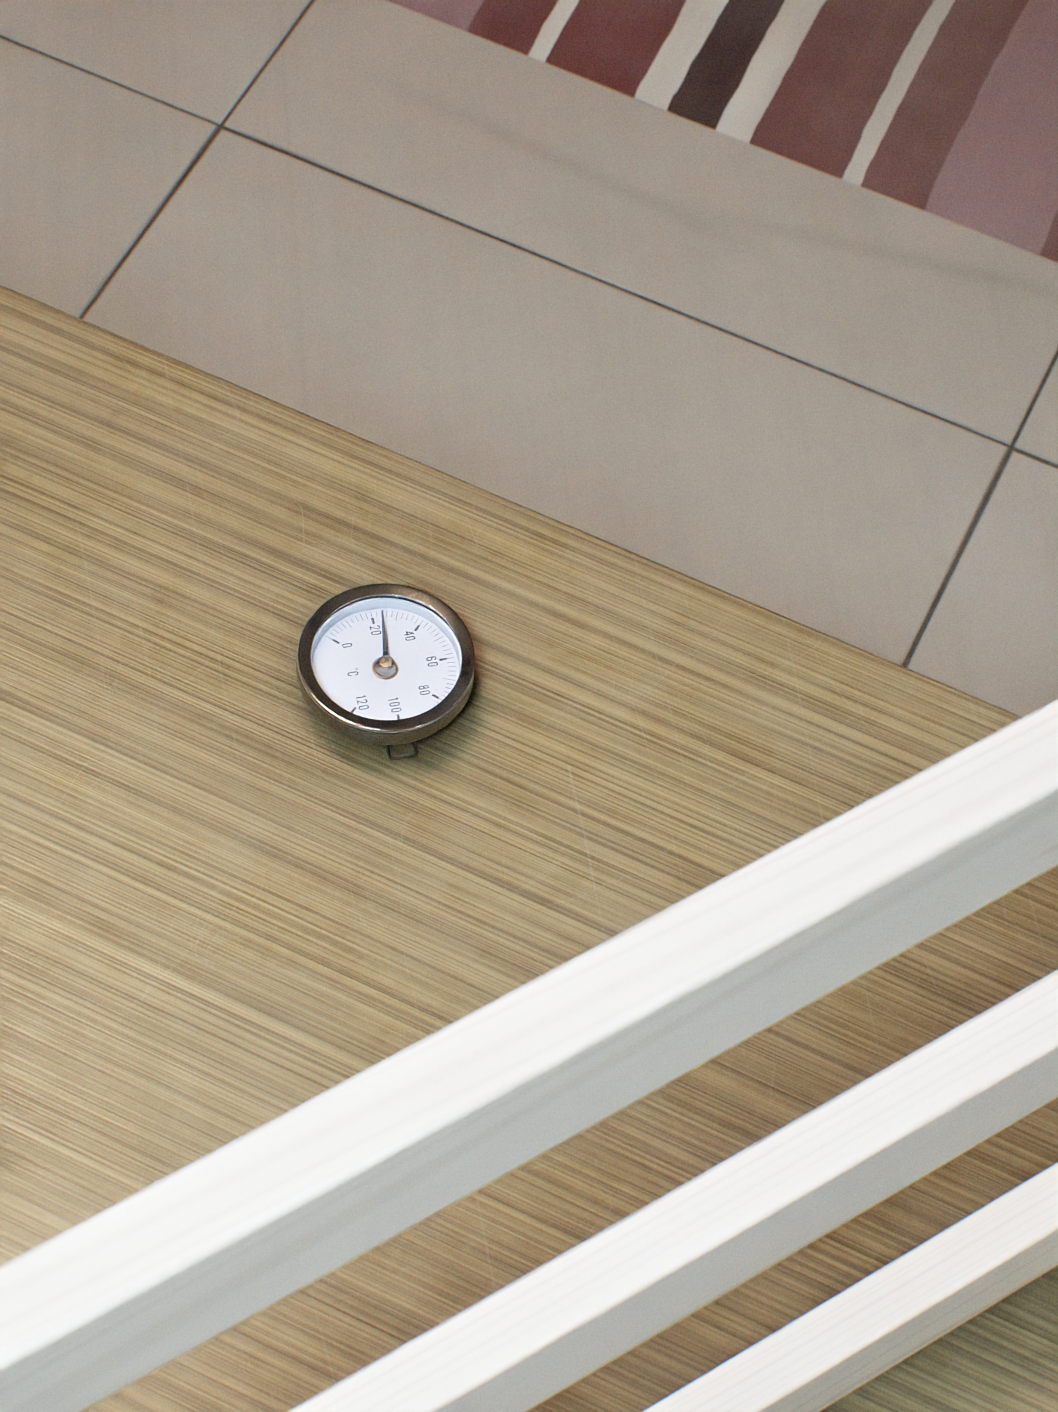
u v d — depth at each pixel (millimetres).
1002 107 2358
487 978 1076
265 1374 994
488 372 2193
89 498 1174
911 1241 1034
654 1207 784
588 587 1168
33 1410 605
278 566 1163
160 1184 601
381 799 1112
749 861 1108
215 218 2253
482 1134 628
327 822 1105
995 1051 815
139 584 1155
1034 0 2422
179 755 1116
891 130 2337
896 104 2352
